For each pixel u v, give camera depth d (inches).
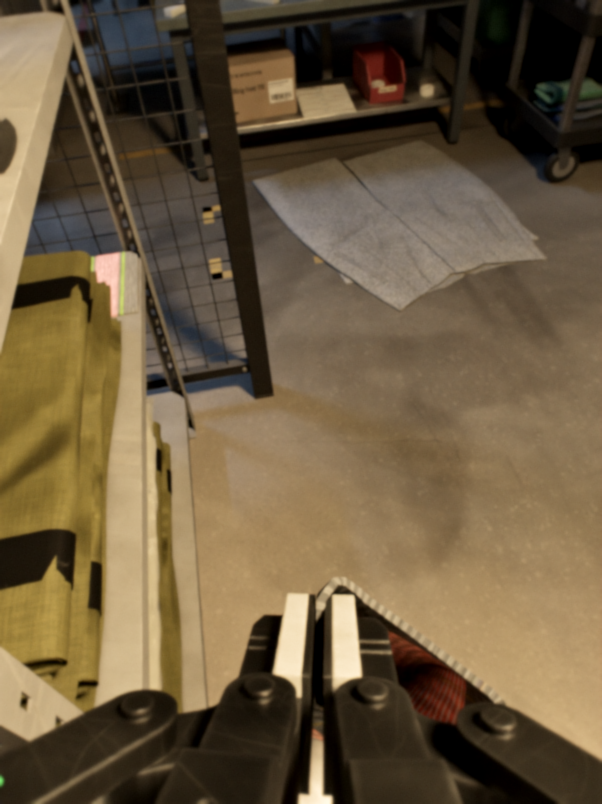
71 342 27.58
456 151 89.64
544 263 69.91
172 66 121.53
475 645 41.47
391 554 46.42
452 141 90.83
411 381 58.57
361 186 83.66
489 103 100.23
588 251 70.94
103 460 29.47
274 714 3.51
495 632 41.97
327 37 94.76
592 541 46.11
